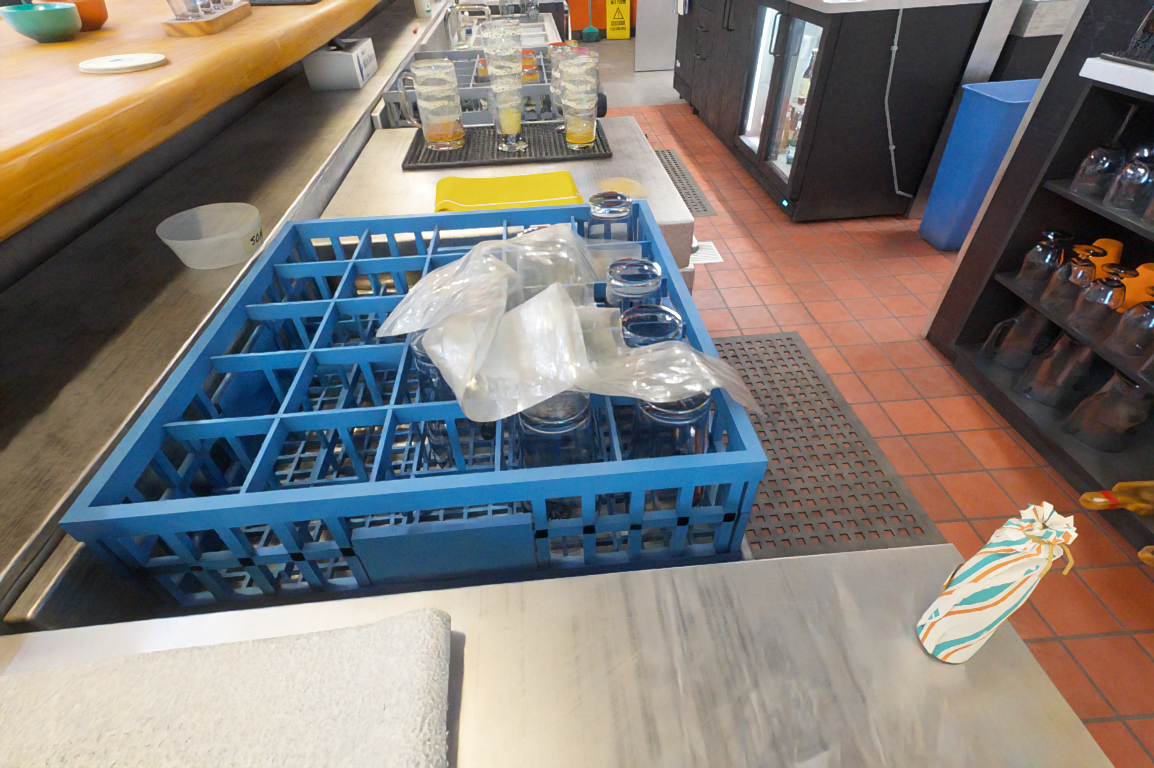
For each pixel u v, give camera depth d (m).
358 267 0.701
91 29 1.042
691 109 4.442
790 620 0.320
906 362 1.933
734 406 0.455
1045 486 1.514
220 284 0.671
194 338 0.591
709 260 2.530
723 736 0.277
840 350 1.996
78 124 0.585
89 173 0.590
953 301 1.886
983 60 2.356
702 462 0.410
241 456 0.505
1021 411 1.588
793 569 0.345
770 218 2.857
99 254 0.739
